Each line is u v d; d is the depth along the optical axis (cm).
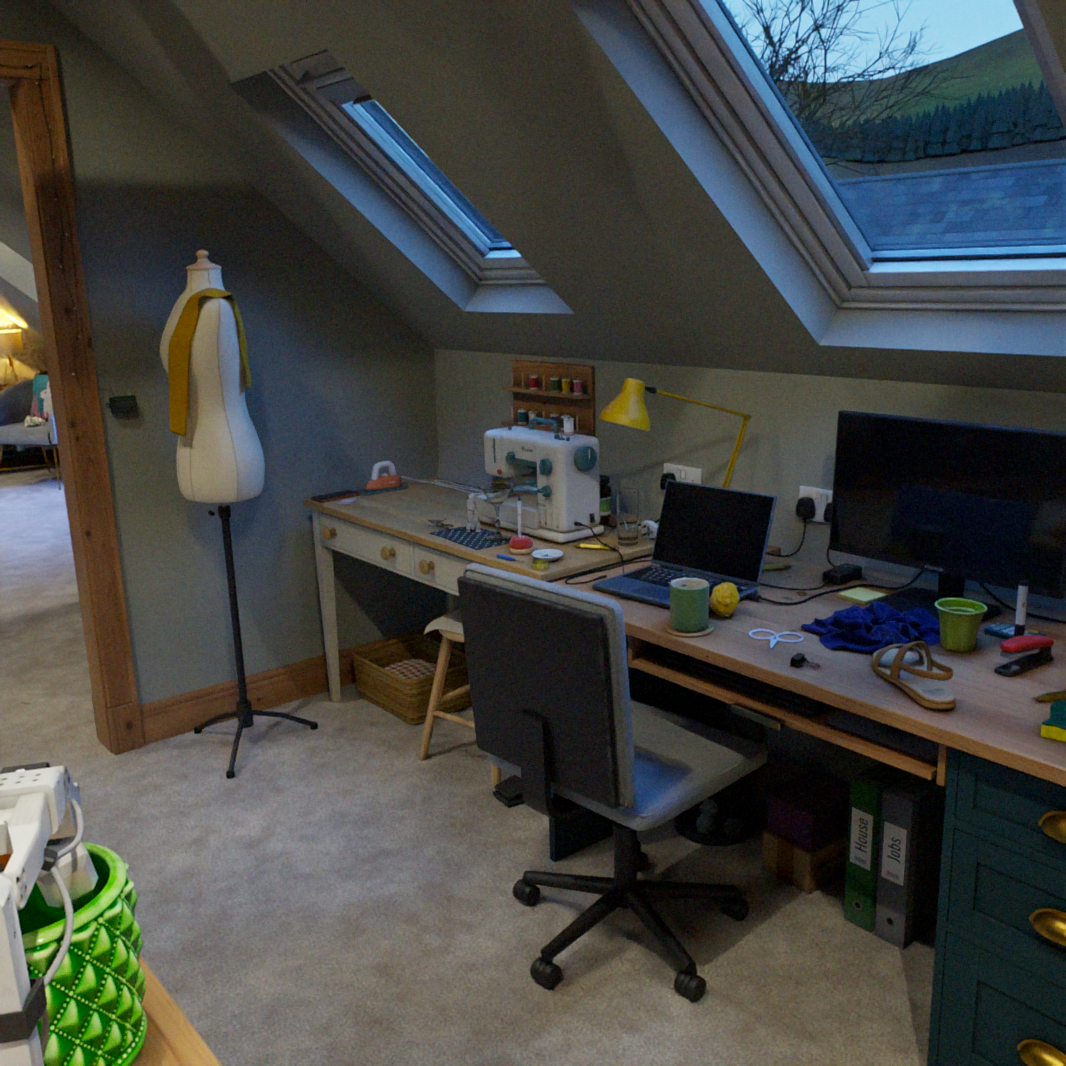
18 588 532.1
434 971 232.5
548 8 193.6
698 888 244.2
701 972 229.5
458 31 213.5
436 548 302.6
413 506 347.1
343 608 390.5
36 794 66.3
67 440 320.3
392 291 363.9
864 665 200.8
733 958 233.8
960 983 184.1
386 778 321.5
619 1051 207.3
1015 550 212.7
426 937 244.4
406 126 258.1
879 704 183.2
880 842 234.3
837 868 261.5
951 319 230.9
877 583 250.8
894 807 229.9
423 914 253.2
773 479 282.5
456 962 235.3
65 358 313.2
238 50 266.5
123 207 318.2
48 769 68.9
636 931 244.3
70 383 315.3
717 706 304.9
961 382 235.5
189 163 328.2
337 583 387.0
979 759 173.7
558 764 210.7
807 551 277.9
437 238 334.3
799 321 247.0
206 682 361.2
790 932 242.2
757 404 282.2
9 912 55.2
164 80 304.5
